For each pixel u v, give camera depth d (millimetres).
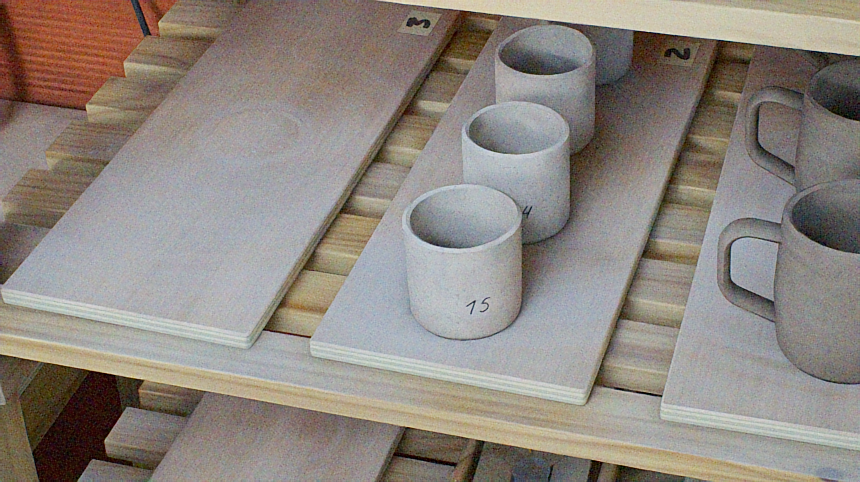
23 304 1073
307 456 1347
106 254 1098
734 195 1131
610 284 1057
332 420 1380
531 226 1081
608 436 964
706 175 1172
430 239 1039
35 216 1171
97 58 1558
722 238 967
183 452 1355
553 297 1048
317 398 1008
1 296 1085
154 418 1406
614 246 1089
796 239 938
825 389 972
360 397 998
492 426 981
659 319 1067
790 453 948
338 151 1188
